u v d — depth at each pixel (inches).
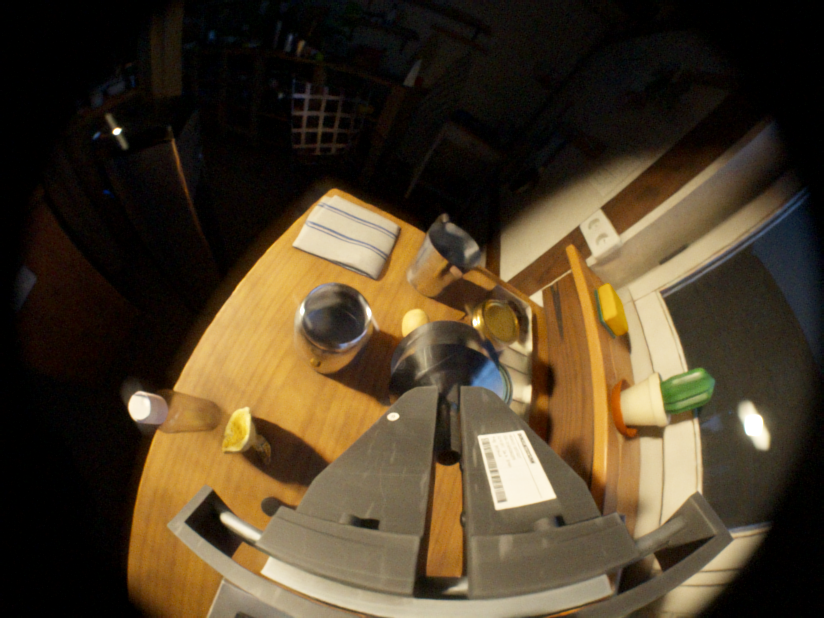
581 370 14.66
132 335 23.22
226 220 43.37
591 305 13.97
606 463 8.00
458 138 54.85
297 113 29.94
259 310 10.02
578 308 17.45
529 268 27.40
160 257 18.06
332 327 11.40
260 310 10.05
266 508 5.81
